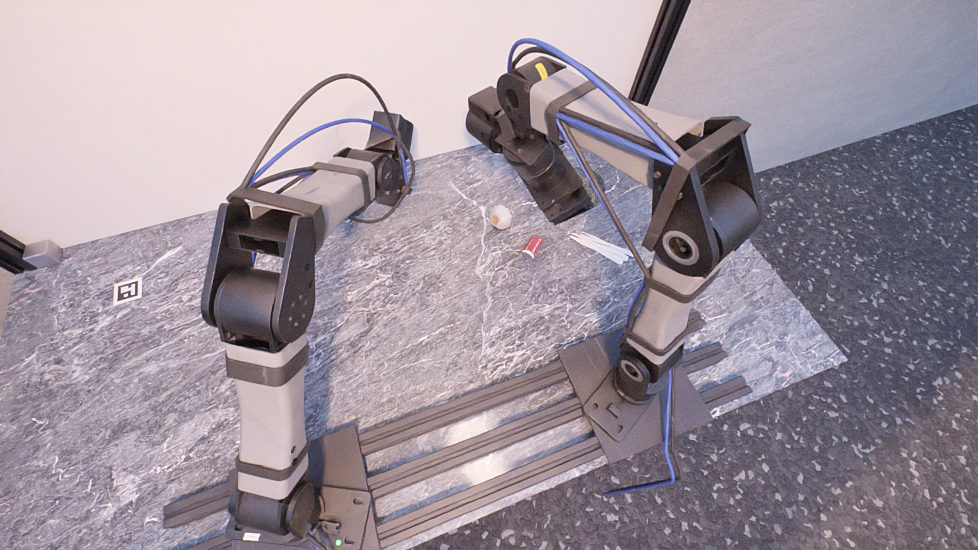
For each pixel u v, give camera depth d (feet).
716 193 1.260
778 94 5.217
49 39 1.908
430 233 2.933
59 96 2.104
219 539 1.919
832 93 5.656
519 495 2.115
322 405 2.326
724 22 3.926
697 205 1.139
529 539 4.219
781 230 6.249
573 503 4.387
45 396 2.329
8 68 1.942
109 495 2.089
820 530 4.296
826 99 5.728
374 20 2.332
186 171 2.683
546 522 4.296
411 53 2.564
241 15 2.093
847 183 6.751
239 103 2.447
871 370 5.168
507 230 2.956
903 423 4.851
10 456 2.172
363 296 2.674
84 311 2.593
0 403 2.306
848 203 6.537
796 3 4.056
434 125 3.077
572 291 2.715
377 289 2.702
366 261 2.808
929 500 4.450
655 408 2.228
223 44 2.169
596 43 2.984
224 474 2.144
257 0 2.065
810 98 5.560
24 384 2.361
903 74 5.920
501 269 2.792
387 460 2.188
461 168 3.253
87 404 2.310
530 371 2.344
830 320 5.507
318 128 1.542
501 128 1.768
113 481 2.120
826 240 6.167
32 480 2.117
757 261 2.854
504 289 2.715
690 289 1.404
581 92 1.423
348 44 2.389
